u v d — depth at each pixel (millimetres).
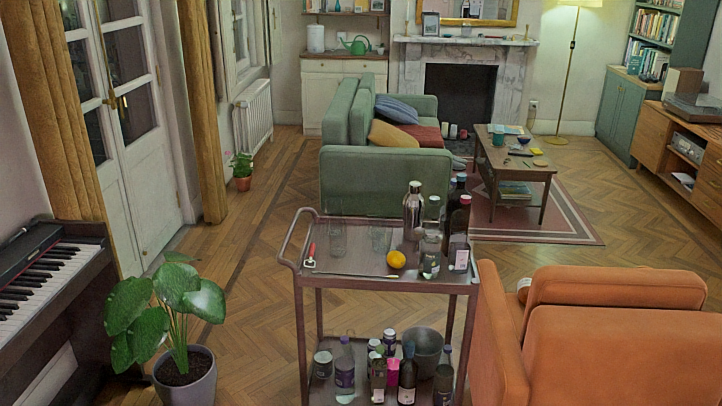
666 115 3745
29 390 1822
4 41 1633
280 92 5329
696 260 3041
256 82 4520
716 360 1271
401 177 3082
